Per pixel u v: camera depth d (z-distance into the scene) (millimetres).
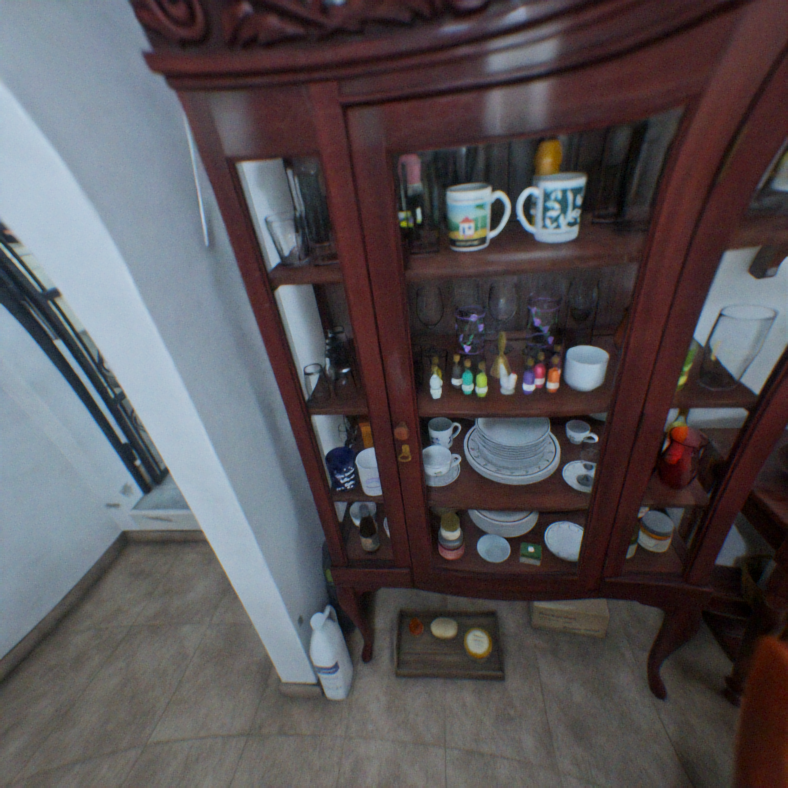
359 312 770
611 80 547
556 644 1513
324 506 1086
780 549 1075
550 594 1168
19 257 1555
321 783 1312
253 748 1391
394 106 585
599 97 555
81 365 1724
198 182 819
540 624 1534
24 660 1746
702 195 619
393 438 938
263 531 1072
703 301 704
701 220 637
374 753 1337
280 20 560
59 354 1672
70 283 689
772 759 565
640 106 561
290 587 1228
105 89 677
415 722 1378
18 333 1587
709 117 573
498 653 1498
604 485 937
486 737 1337
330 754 1349
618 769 1293
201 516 995
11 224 649
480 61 544
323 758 1346
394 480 1008
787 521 1024
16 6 606
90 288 690
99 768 1457
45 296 1601
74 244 652
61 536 1797
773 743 554
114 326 725
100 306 706
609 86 550
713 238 649
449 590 1213
